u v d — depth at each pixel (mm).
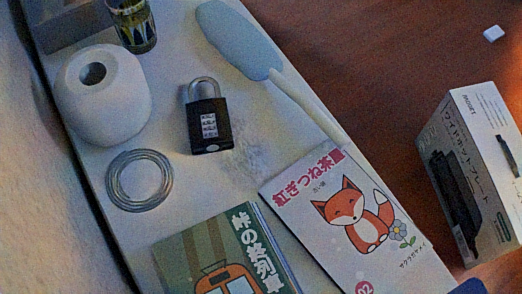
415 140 1830
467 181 1481
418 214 1696
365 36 2110
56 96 438
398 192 1738
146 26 531
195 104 511
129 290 443
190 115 504
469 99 1466
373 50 2070
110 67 447
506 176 1331
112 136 468
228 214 440
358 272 434
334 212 463
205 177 492
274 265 417
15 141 306
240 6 613
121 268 469
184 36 585
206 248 423
